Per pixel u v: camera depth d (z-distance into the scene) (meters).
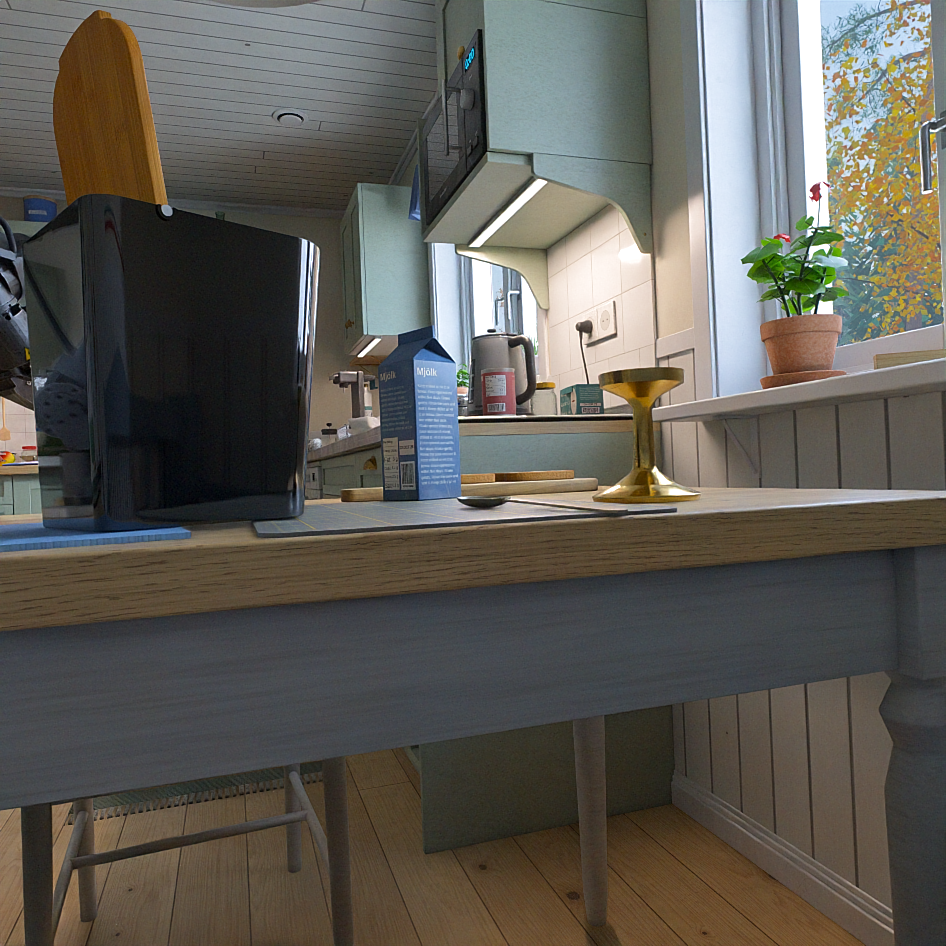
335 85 3.116
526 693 0.525
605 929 1.241
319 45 2.823
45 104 3.173
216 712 0.461
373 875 1.437
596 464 1.642
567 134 1.616
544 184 1.685
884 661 0.625
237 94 3.156
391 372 0.889
